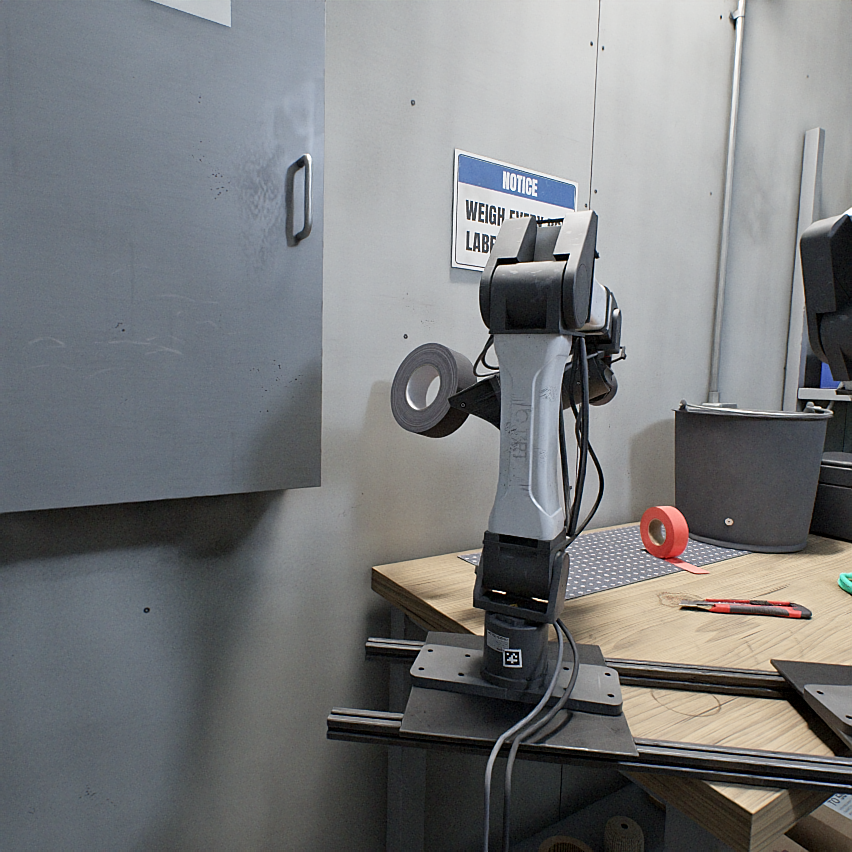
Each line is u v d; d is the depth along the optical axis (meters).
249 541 0.881
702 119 1.360
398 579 0.932
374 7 0.909
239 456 0.728
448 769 1.130
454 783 1.142
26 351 0.602
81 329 0.626
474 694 0.549
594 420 1.259
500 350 0.546
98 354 0.637
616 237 1.243
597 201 1.204
